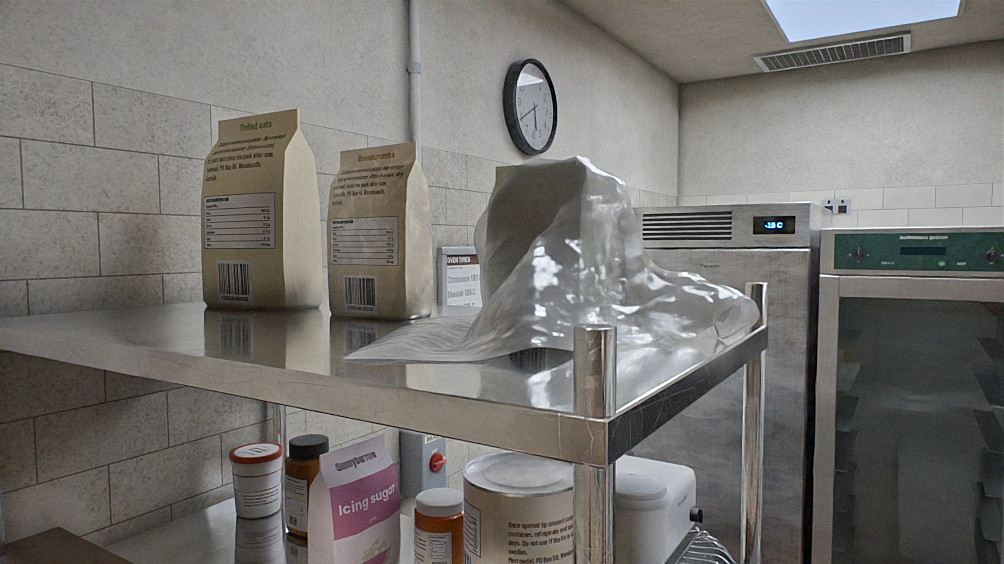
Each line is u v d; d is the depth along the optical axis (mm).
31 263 927
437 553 876
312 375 489
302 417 1354
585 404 366
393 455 1601
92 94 988
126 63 1030
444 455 1654
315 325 782
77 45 969
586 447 367
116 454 1035
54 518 962
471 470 843
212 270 1007
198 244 1144
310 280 982
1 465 903
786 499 2481
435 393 426
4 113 894
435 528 874
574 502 378
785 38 2646
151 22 1061
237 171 971
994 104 2742
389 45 1543
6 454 908
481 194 1894
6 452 908
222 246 987
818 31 2555
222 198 985
